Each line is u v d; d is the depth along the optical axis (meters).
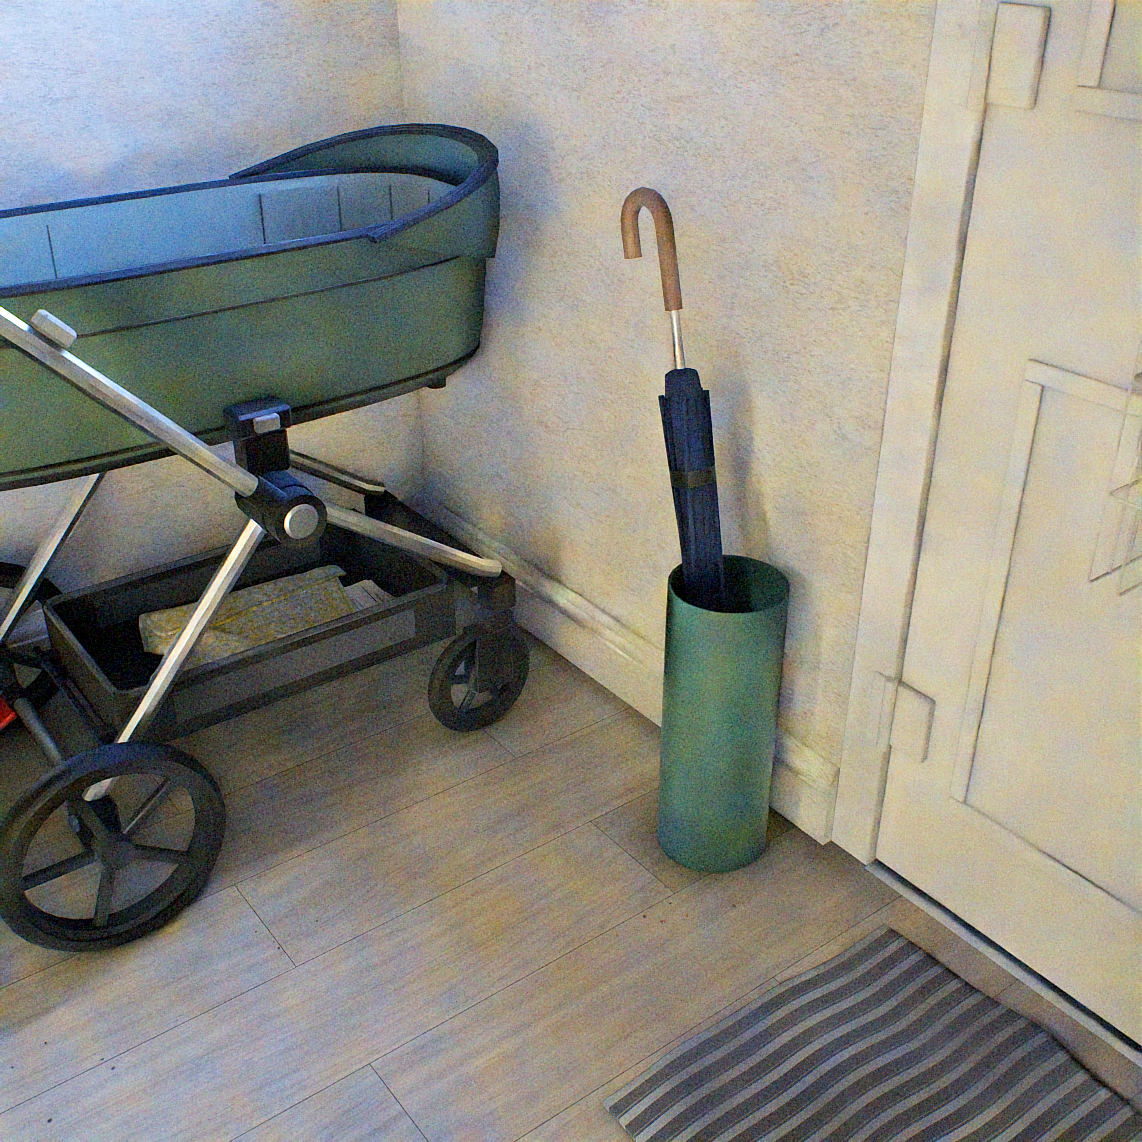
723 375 1.682
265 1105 1.405
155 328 1.443
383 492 2.134
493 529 2.287
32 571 1.871
